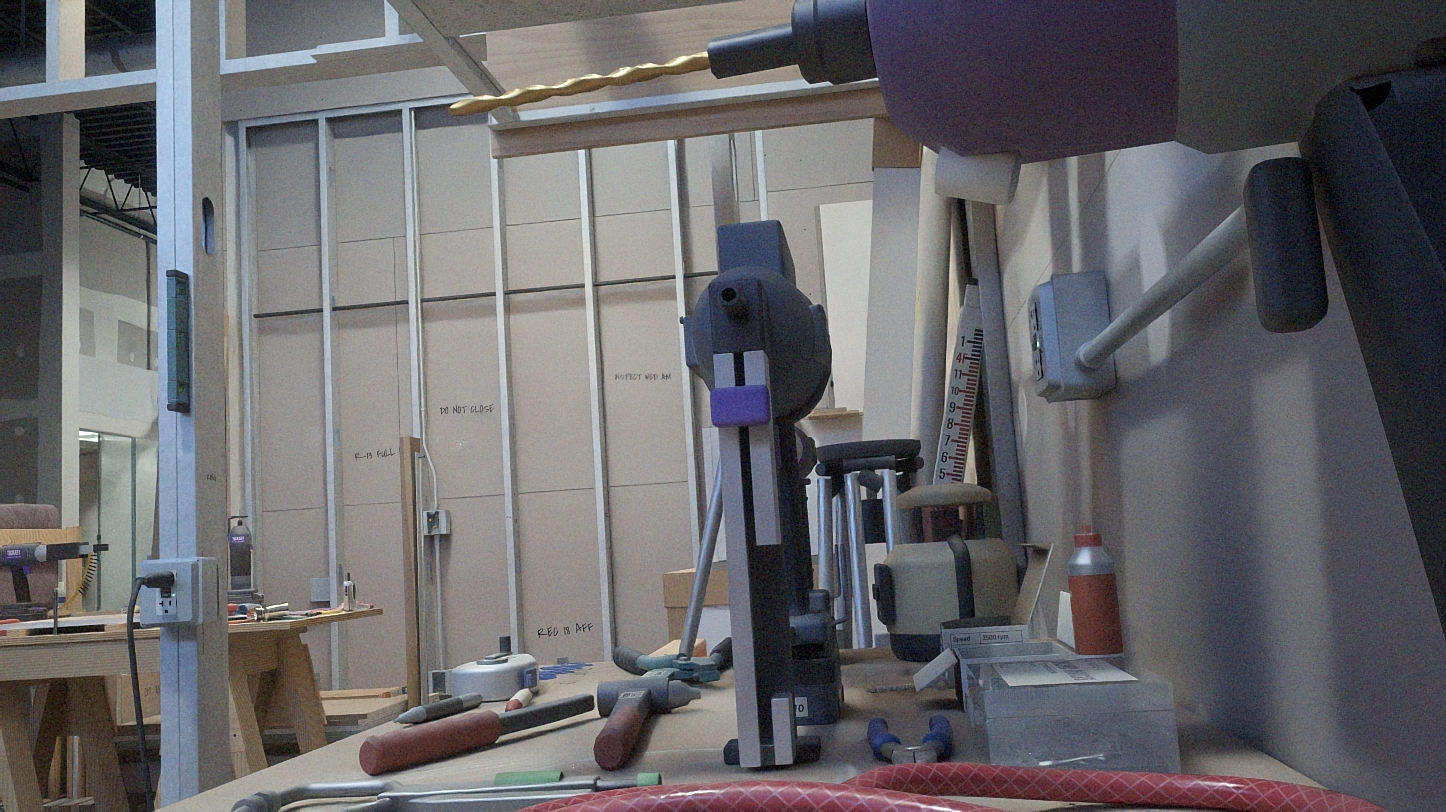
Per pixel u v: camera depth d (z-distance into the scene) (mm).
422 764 819
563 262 5345
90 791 3744
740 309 723
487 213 5421
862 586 1527
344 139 5559
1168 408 842
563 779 657
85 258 11306
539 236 5374
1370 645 524
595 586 5159
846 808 454
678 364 5220
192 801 737
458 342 5370
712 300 746
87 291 11295
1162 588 903
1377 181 165
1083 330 1014
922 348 1910
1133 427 958
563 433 5255
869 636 1516
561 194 5382
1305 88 171
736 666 716
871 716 905
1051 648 984
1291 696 632
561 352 5299
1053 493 1414
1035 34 174
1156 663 944
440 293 5408
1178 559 848
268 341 5496
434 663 5205
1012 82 179
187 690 1863
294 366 5464
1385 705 513
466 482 5290
